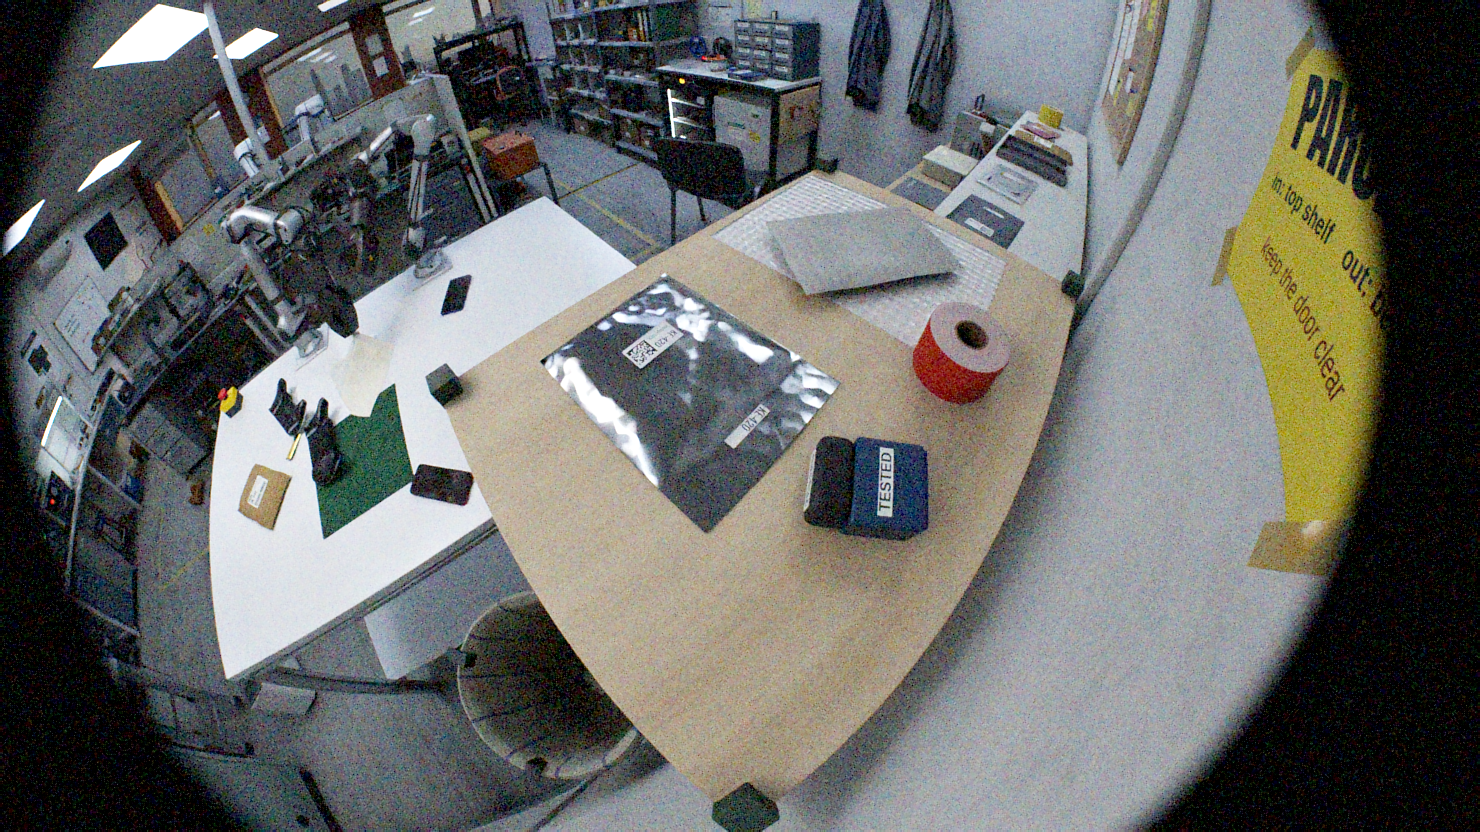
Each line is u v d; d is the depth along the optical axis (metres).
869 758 0.129
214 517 0.433
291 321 0.767
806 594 0.186
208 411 1.334
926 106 1.592
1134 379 0.174
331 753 0.426
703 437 0.260
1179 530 0.064
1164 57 0.225
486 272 1.027
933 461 0.234
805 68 2.010
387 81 4.554
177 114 1.719
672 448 0.254
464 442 0.270
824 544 0.207
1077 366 0.317
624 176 3.336
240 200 1.393
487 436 0.274
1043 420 0.237
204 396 1.286
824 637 0.166
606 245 1.062
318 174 1.839
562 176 3.483
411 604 0.877
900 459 0.212
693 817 0.165
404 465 0.612
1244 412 0.052
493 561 1.022
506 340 0.836
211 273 1.420
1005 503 0.201
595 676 0.157
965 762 0.071
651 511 0.231
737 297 0.364
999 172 0.633
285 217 0.576
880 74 1.817
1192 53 0.126
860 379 0.290
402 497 0.565
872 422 0.262
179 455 1.104
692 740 0.129
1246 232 0.071
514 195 2.966
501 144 2.385
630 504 0.235
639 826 0.183
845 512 0.193
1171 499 0.080
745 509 0.228
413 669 0.713
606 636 0.175
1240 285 0.073
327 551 0.463
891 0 1.509
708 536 0.218
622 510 0.233
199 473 1.237
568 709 0.652
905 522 0.184
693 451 0.255
